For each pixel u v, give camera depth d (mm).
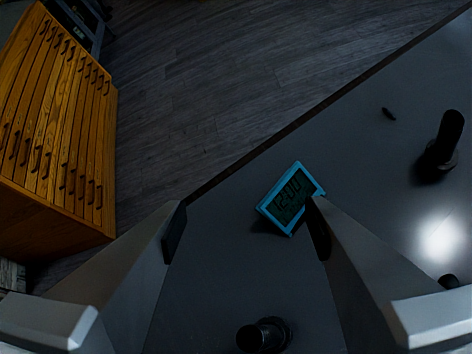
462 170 400
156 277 89
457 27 496
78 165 1536
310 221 112
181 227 117
